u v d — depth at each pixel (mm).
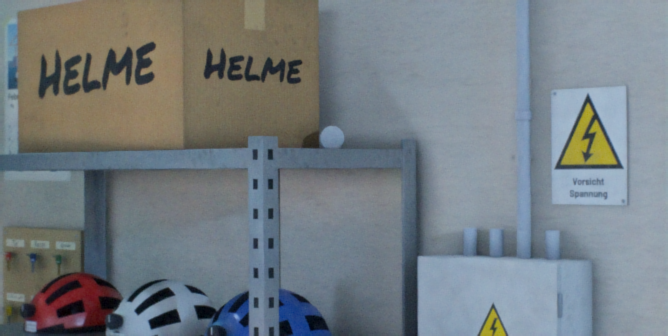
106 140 2624
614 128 2297
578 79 2349
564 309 2269
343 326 2734
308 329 2497
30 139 2816
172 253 3100
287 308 2497
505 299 2324
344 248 2731
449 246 2546
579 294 2302
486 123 2486
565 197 2365
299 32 2654
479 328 2363
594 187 2324
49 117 2765
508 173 2452
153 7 2516
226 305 2523
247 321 2487
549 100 2391
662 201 2239
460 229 2528
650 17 2253
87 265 3240
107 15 2620
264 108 2589
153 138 2518
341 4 2734
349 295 2722
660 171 2241
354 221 2712
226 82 2523
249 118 2563
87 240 3240
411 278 2563
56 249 3381
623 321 2290
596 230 2326
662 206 2239
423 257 2449
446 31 2549
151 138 2522
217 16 2509
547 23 2393
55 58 2749
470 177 2512
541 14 2402
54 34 2751
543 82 2399
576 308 2295
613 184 2299
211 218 3007
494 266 2340
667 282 2233
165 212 3116
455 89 2535
